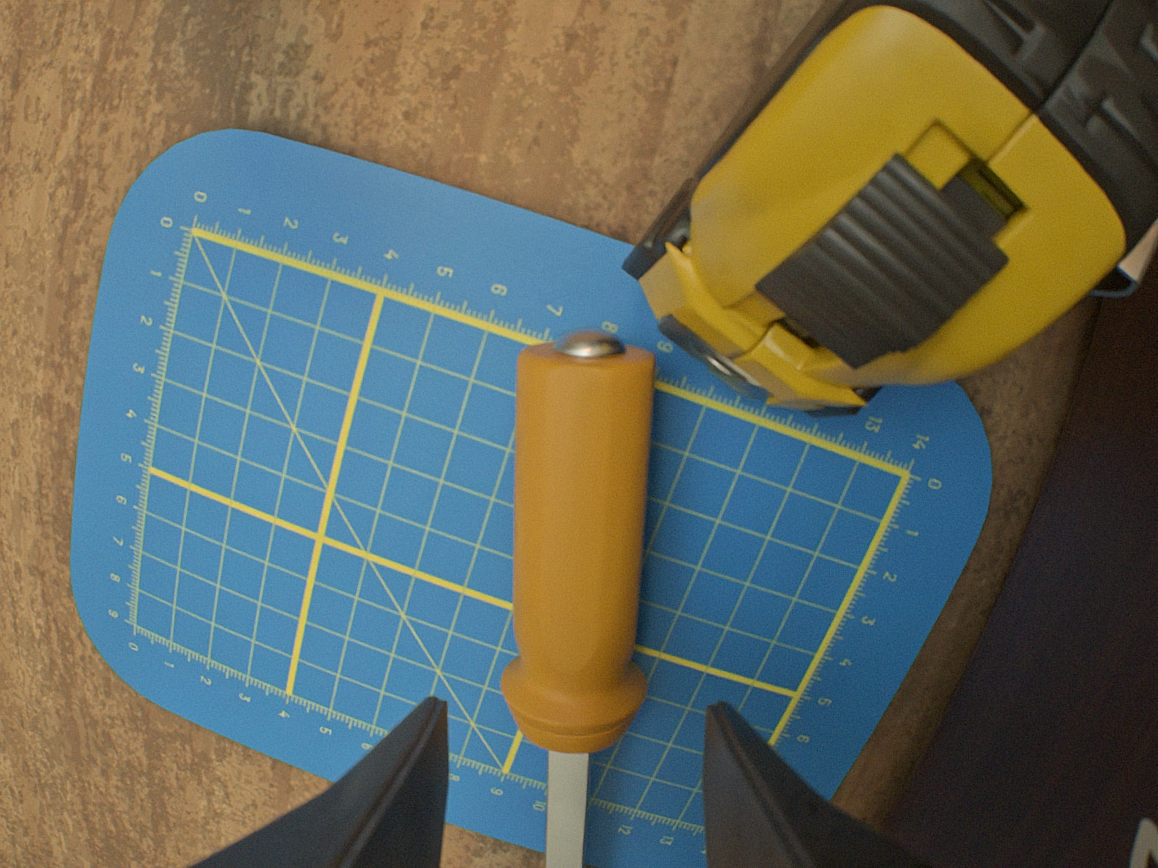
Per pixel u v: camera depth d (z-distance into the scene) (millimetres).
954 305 71
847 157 69
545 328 137
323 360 141
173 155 132
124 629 161
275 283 138
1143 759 82
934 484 139
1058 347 134
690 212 95
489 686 157
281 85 132
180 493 150
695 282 98
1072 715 101
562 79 129
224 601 156
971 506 140
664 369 137
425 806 82
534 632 127
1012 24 58
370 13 127
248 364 142
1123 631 95
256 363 142
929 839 130
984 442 136
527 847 168
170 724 172
